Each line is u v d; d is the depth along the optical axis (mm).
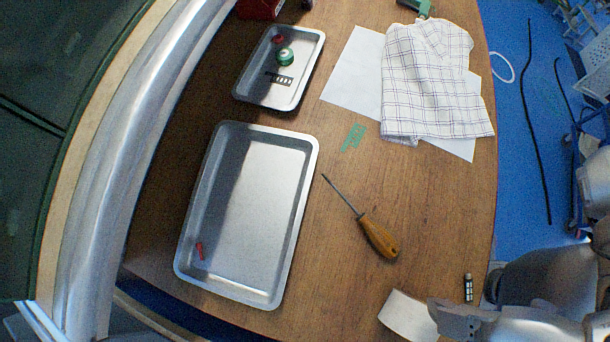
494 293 417
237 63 505
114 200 147
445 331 163
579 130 1135
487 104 446
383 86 451
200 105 480
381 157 426
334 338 345
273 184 421
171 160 449
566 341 73
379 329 344
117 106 155
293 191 416
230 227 404
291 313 361
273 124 456
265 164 432
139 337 340
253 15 527
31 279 111
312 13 539
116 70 167
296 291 372
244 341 474
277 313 362
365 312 355
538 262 297
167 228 412
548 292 241
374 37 506
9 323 126
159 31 176
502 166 1291
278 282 351
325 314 358
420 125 429
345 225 398
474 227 379
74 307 112
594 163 133
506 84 1462
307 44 505
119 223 156
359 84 471
